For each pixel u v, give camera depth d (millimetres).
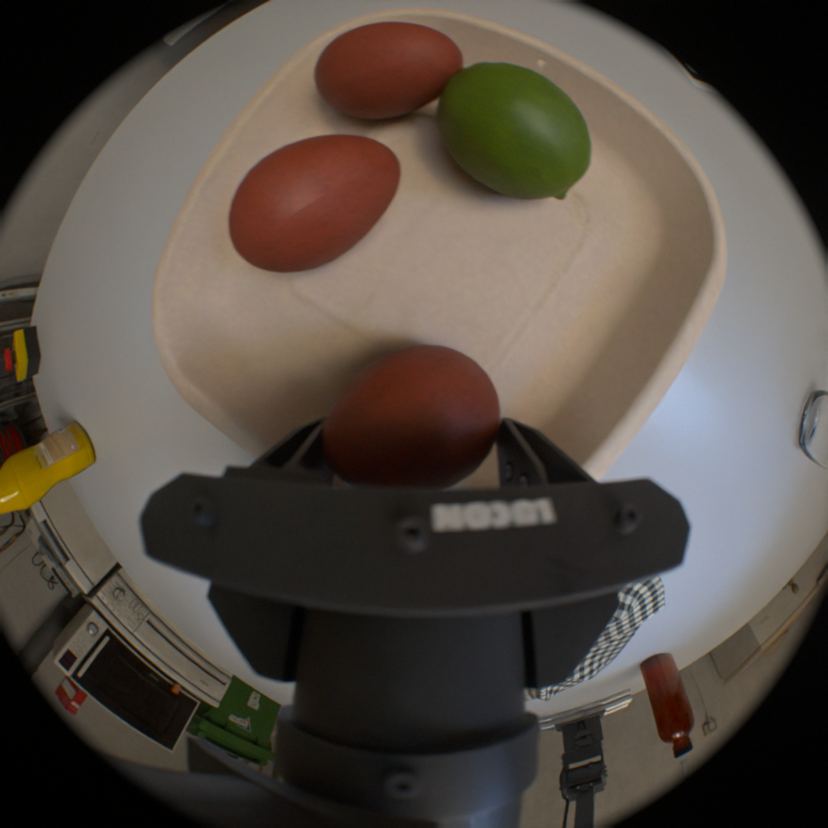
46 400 240
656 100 53
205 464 196
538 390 144
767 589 185
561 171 68
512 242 118
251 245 87
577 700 311
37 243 230
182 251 110
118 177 113
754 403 116
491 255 122
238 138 83
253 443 135
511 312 130
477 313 133
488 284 127
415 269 130
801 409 96
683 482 149
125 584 557
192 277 125
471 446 97
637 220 100
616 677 271
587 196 103
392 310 138
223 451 188
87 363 188
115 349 175
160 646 540
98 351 180
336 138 72
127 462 221
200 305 136
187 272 121
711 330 112
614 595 56
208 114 97
